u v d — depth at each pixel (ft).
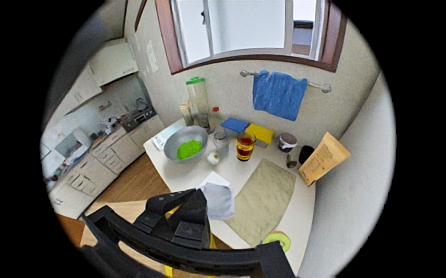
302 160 0.803
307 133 0.895
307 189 0.626
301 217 0.464
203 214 0.164
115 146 3.285
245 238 0.456
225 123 1.353
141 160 4.802
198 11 0.789
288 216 0.510
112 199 2.643
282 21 0.456
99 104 2.651
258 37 0.768
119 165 3.645
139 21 0.973
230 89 1.279
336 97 0.448
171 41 1.314
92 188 2.130
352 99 0.323
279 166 0.887
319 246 0.230
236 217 0.593
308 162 0.621
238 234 0.491
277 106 0.827
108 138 2.866
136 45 1.845
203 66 1.252
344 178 0.357
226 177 0.903
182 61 1.790
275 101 0.814
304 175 0.684
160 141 1.358
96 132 2.888
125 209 0.588
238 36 0.888
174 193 0.270
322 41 0.340
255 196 0.704
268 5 0.376
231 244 0.441
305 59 0.463
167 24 0.991
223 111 1.663
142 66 2.583
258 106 0.944
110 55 1.709
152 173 4.050
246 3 0.457
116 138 3.256
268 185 0.758
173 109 3.015
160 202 0.182
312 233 0.382
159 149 1.237
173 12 0.847
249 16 0.591
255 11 0.505
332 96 0.476
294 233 0.391
